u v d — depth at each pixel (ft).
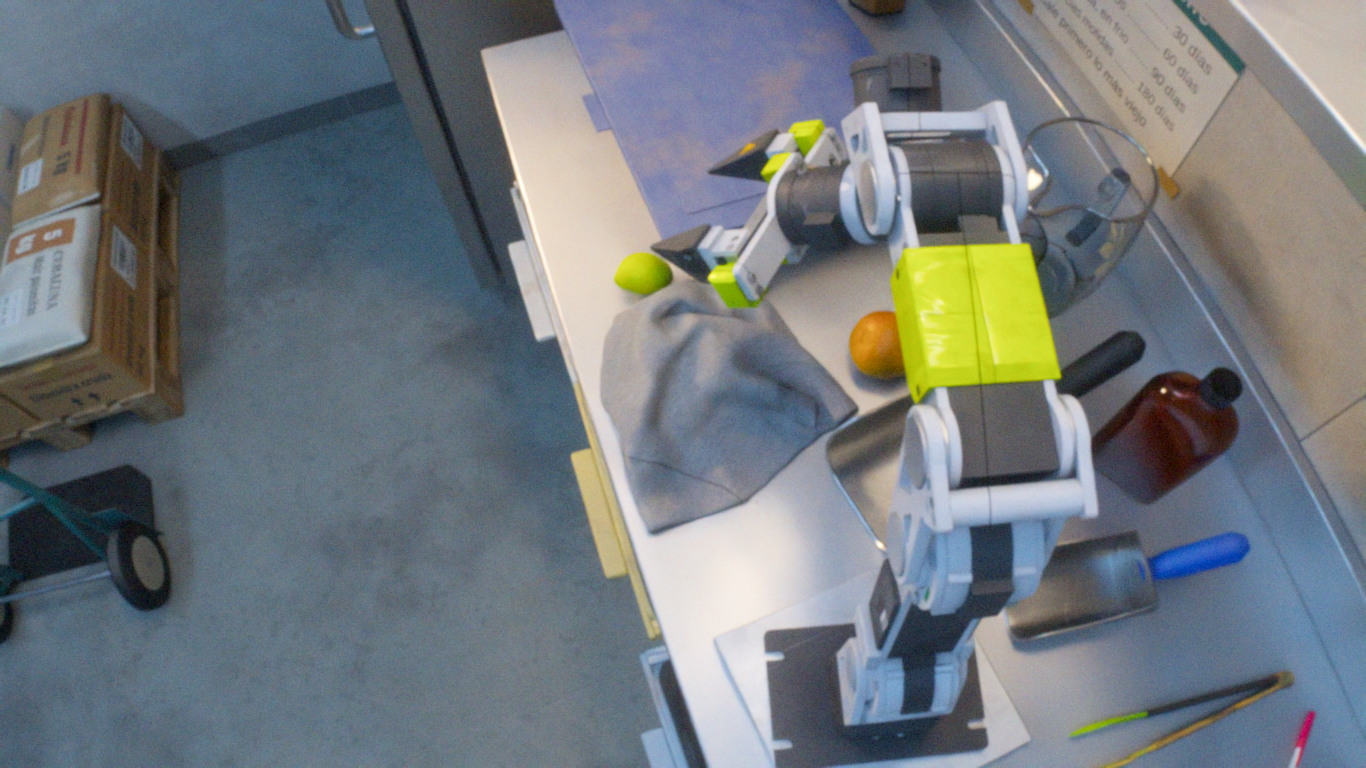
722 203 2.781
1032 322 1.369
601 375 2.891
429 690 5.219
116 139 6.110
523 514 5.763
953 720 2.300
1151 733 2.318
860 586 2.523
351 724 5.112
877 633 1.827
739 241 1.852
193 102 6.756
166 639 5.354
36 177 5.552
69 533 5.685
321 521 5.756
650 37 3.162
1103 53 2.821
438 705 5.175
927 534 1.380
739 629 2.475
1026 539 1.391
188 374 6.321
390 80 7.313
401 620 5.433
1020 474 1.306
